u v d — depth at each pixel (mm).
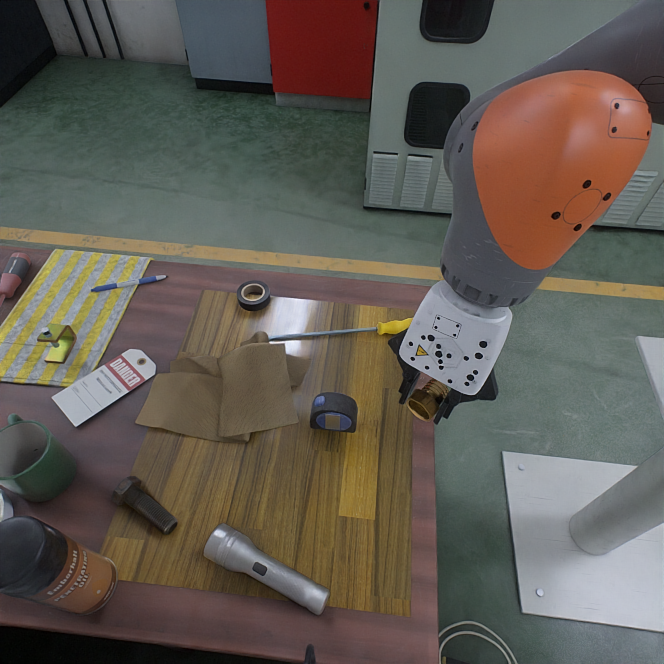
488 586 1297
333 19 2440
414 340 540
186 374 785
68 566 503
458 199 436
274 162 2498
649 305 1929
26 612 597
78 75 3028
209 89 2951
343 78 2659
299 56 2595
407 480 704
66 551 499
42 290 916
